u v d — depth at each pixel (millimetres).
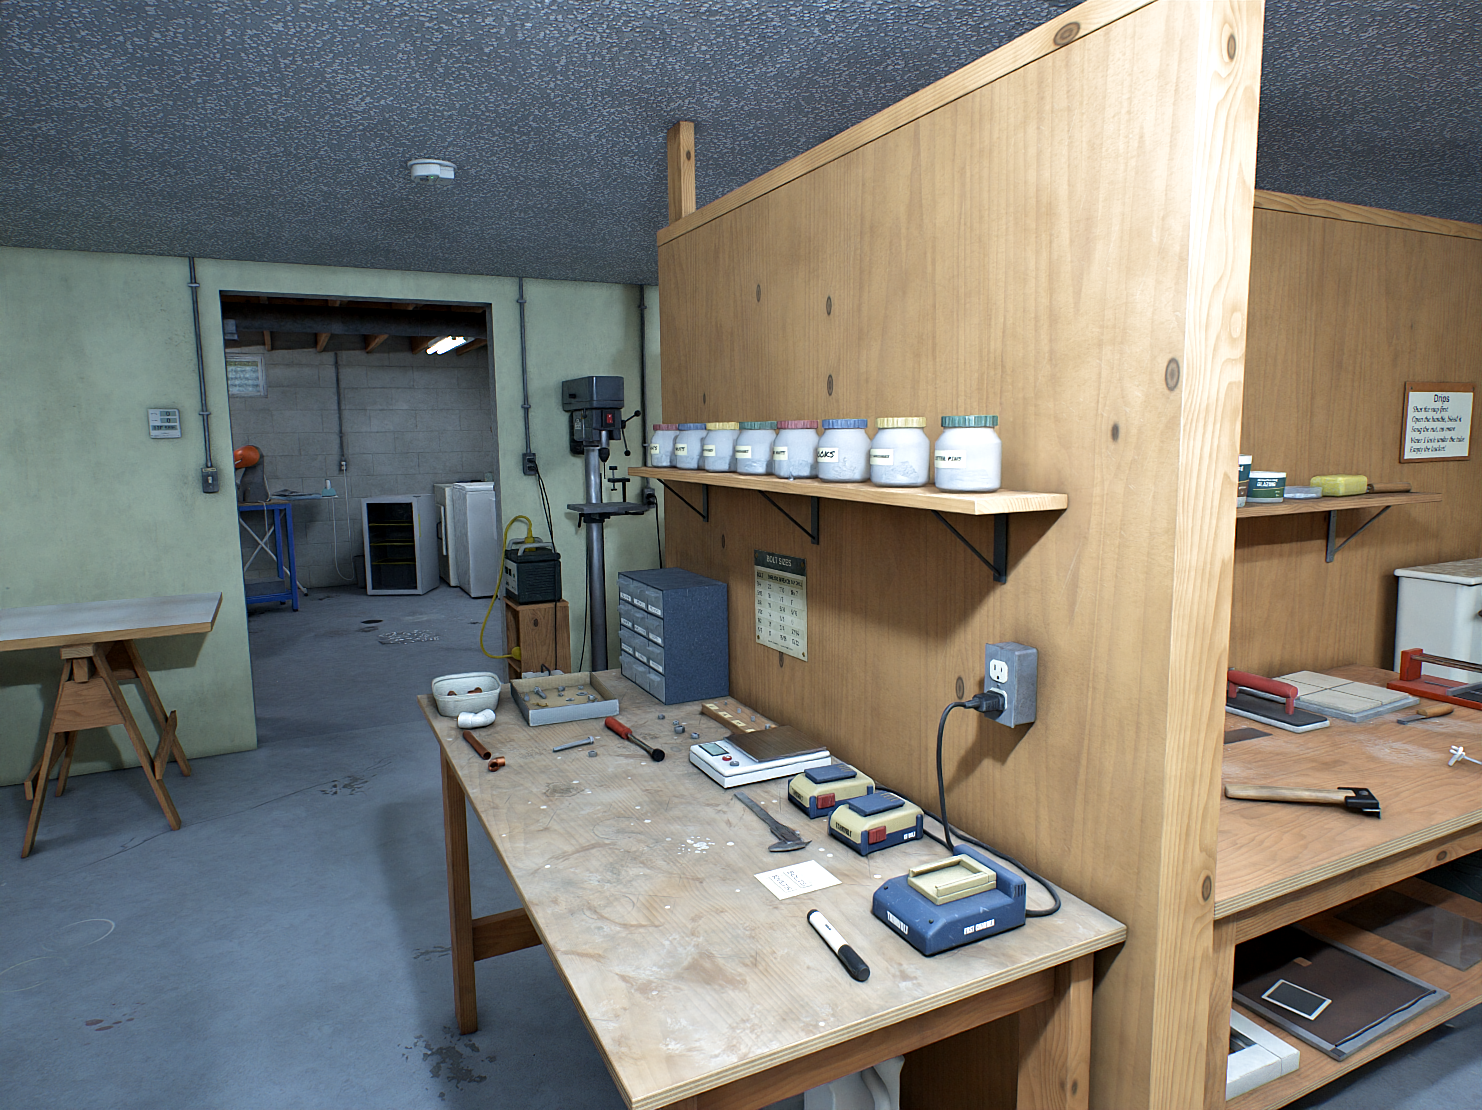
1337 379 2175
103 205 2977
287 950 2545
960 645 1378
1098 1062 1190
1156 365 1039
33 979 2425
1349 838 1354
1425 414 2342
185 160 2503
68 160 2489
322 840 3232
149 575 3924
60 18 1646
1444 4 1662
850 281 1571
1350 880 1396
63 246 3607
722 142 2407
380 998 2323
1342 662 2309
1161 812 1075
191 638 4019
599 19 1678
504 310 4457
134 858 3113
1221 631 1083
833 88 2034
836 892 1217
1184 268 998
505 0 1599
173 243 3578
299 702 4901
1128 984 1136
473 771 1668
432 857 3092
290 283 4039
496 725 1928
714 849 1346
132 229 3327
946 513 1386
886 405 1503
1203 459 1036
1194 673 1070
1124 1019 1146
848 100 2110
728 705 1982
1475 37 1807
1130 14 1037
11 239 3468
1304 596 2210
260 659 5853
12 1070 2076
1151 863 1093
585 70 1914
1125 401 1080
